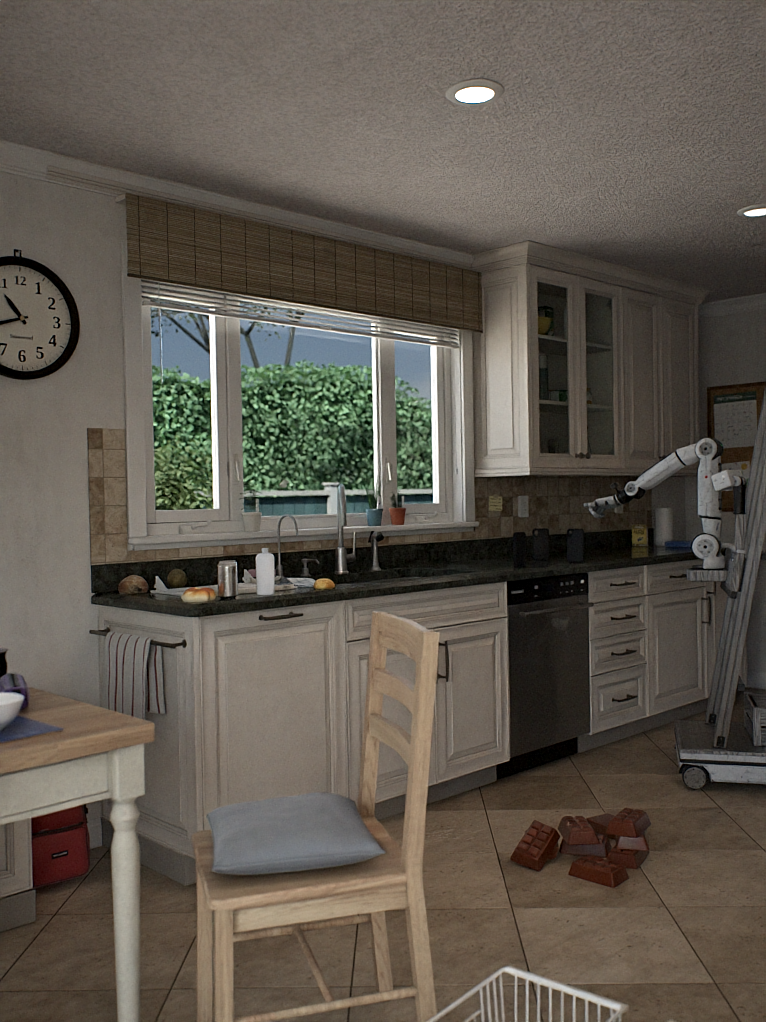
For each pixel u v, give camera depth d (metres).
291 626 3.366
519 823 3.685
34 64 2.686
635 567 4.861
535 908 2.928
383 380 4.614
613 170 3.649
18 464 3.330
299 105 2.992
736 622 4.024
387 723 2.279
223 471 3.999
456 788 4.052
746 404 6.121
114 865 2.085
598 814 3.772
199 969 2.287
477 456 4.963
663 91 2.942
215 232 3.792
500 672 4.130
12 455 3.315
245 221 3.893
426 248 4.656
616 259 5.038
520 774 4.328
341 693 3.514
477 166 3.574
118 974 2.093
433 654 2.038
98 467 3.522
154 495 3.777
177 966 2.609
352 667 3.551
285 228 4.109
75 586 3.473
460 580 3.910
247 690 3.223
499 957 2.624
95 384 3.526
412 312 4.550
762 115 3.147
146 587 3.470
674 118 3.155
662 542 5.890
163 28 2.493
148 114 3.042
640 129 3.244
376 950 2.397
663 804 3.880
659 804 3.881
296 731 3.367
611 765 4.445
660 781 4.188
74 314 3.430
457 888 3.087
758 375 6.072
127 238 3.531
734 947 2.660
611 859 3.255
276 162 3.493
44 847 3.098
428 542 4.722
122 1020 2.094
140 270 3.564
